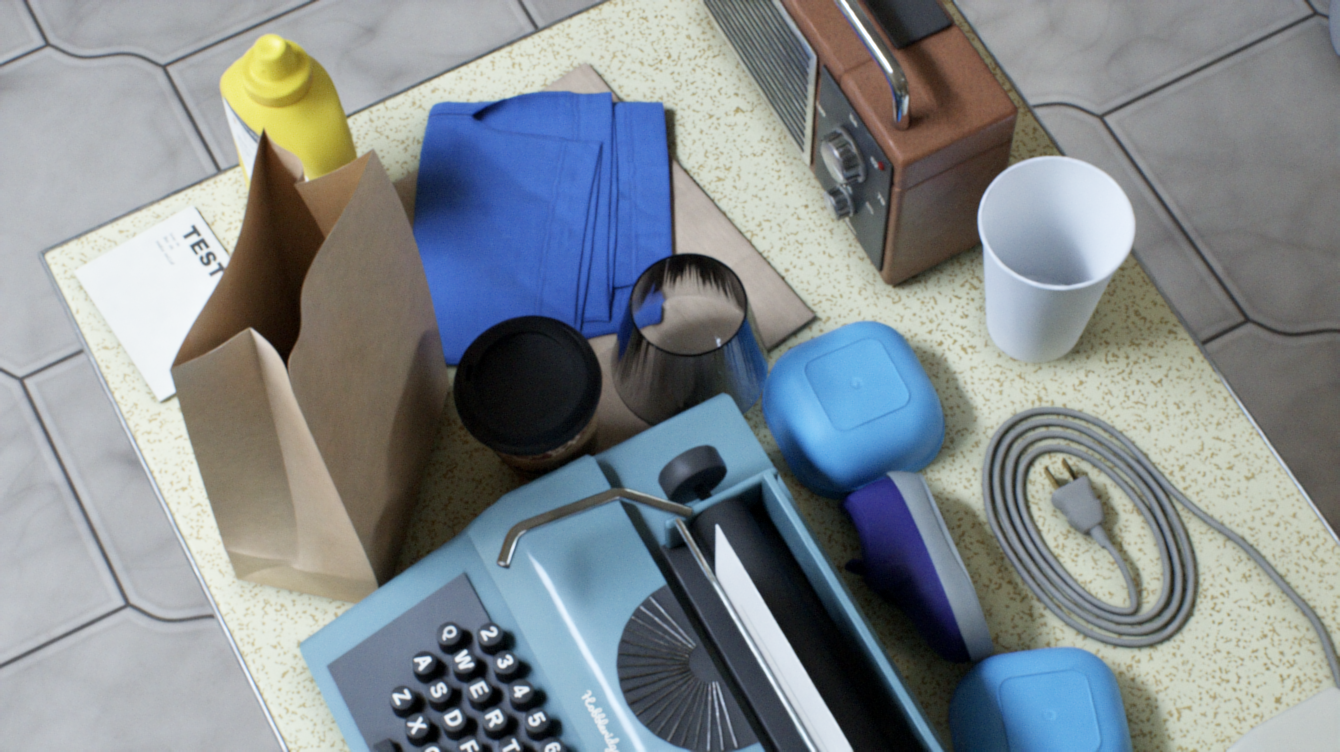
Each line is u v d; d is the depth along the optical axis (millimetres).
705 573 1404
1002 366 1610
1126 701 1511
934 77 1527
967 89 1523
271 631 1535
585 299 1622
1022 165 1535
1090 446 1580
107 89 2598
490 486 1576
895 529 1514
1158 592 1541
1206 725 1504
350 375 1403
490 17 2633
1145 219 2520
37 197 2542
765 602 1400
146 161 2559
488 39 2621
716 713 1405
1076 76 2595
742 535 1417
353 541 1464
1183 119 2571
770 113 1695
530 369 1480
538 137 1672
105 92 2596
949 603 1480
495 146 1669
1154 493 1570
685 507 1425
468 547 1484
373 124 1694
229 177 1676
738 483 1485
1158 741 1500
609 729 1411
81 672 2319
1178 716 1506
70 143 2569
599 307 1620
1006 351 1611
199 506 1572
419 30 2626
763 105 1698
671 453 1494
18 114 2585
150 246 1649
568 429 1469
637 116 1681
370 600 1496
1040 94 2585
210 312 1347
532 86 1706
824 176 1636
